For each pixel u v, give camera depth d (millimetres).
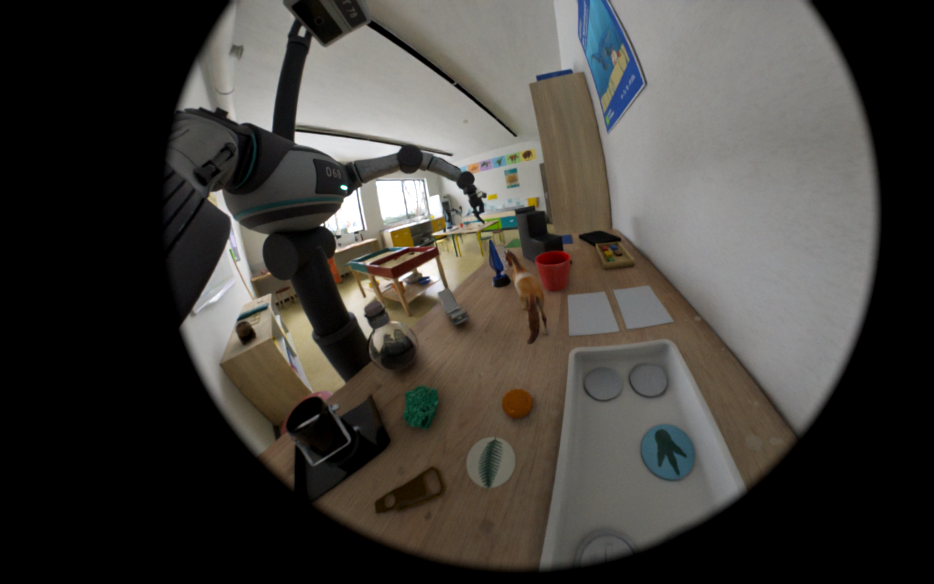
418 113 2470
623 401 134
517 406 155
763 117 78
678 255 323
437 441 105
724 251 175
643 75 311
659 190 398
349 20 187
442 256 3888
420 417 124
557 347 268
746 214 130
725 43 83
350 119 1829
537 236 680
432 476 60
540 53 1642
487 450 100
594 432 106
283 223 142
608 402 140
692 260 266
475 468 77
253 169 82
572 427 113
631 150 548
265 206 107
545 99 1022
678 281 317
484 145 5250
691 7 94
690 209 269
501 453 96
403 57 1221
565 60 1453
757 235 112
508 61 1737
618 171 757
